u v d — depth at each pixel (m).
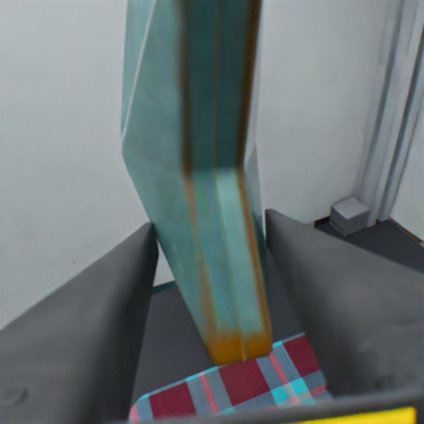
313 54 0.402
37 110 0.325
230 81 0.108
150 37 0.107
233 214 0.132
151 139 0.139
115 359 0.078
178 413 0.384
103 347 0.074
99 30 0.301
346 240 0.541
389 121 0.444
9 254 0.385
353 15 0.390
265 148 0.456
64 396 0.059
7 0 0.269
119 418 0.076
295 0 0.361
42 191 0.371
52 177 0.367
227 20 0.096
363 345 0.065
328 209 0.573
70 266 0.437
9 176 0.345
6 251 0.381
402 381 0.055
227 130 0.120
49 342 0.072
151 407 0.392
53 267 0.423
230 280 0.129
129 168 0.169
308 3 0.366
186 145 0.121
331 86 0.435
